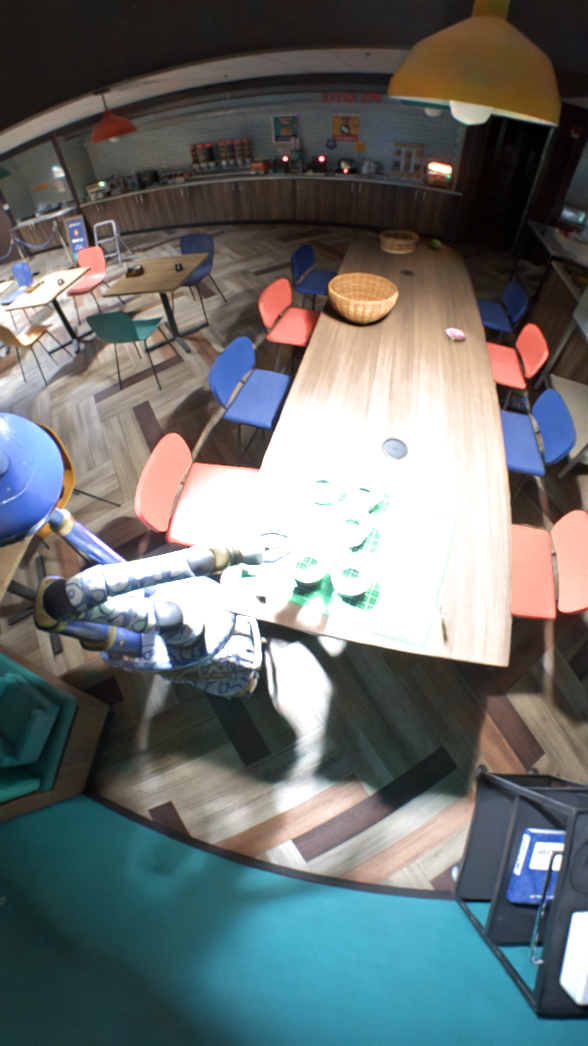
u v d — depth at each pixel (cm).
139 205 479.4
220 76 239.6
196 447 247.1
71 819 105.2
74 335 335.5
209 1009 39.6
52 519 65.1
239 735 156.4
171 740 155.2
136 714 161.8
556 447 138.7
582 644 162.3
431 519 109.1
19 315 412.0
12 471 51.0
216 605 99.7
